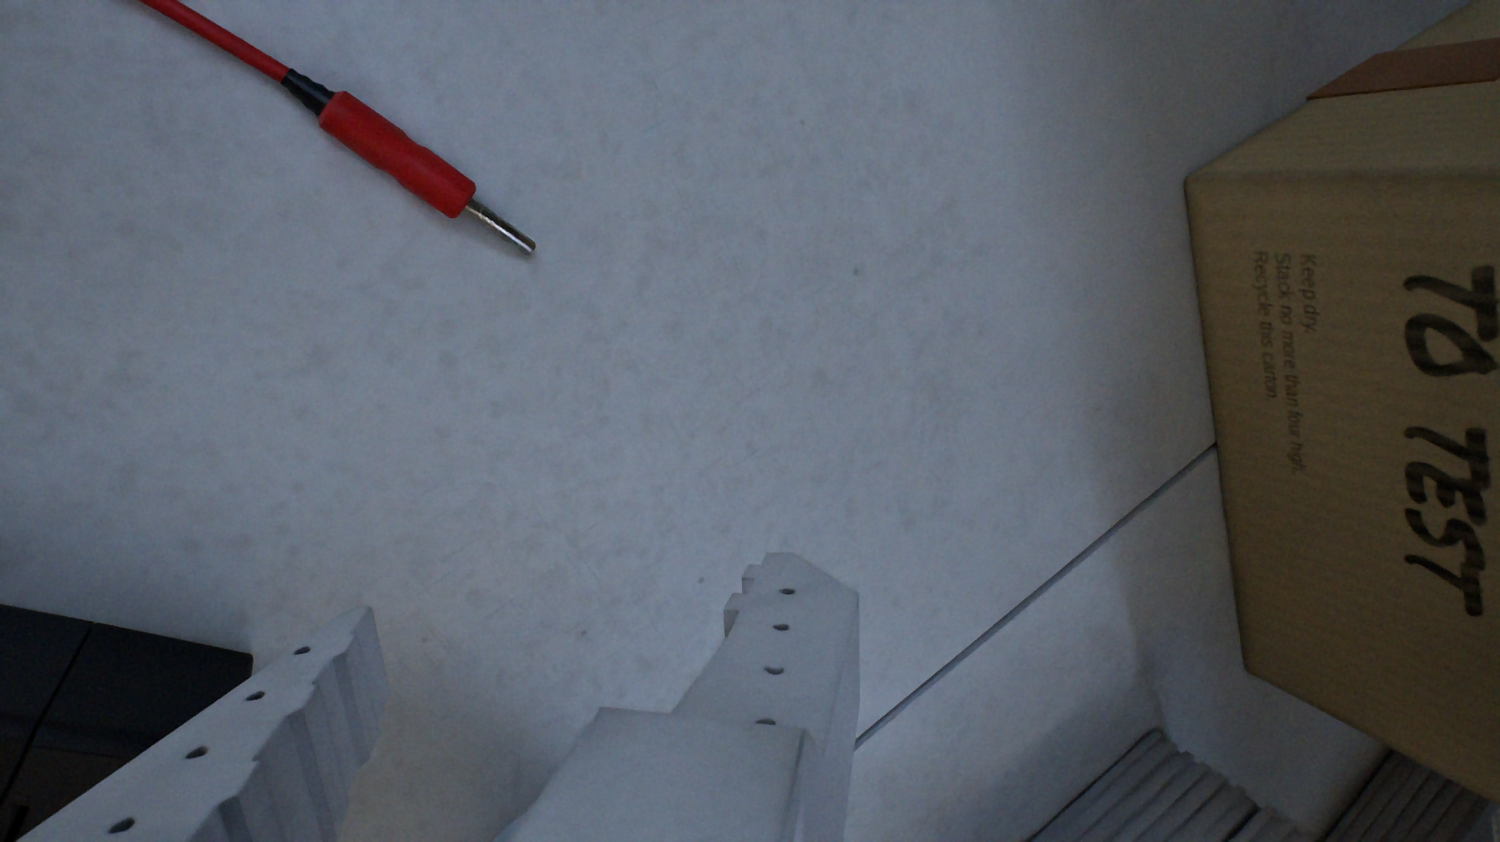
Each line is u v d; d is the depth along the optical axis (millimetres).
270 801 79
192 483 174
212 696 164
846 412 250
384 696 112
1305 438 304
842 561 264
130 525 170
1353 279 258
